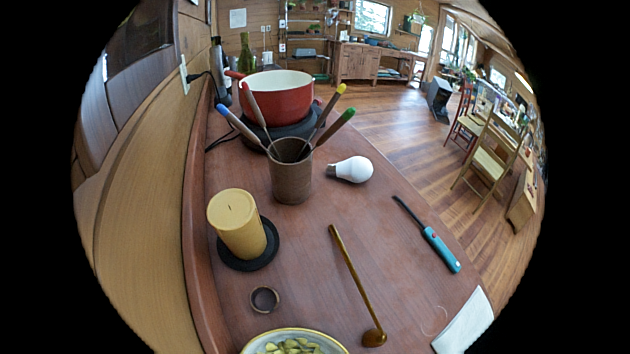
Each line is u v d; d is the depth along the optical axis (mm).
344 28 3045
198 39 625
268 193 397
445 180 1677
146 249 131
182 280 182
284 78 528
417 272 269
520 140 688
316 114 525
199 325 142
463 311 182
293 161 396
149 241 143
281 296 247
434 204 1452
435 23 3348
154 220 171
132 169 144
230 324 201
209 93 772
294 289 257
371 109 2742
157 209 187
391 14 3014
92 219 57
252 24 2440
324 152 503
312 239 325
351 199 393
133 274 90
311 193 402
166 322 95
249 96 297
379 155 504
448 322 179
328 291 256
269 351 165
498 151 1366
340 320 219
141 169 166
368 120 2467
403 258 292
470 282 227
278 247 297
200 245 254
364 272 279
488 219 1270
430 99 2966
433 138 2273
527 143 975
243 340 184
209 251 291
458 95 4561
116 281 58
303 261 294
